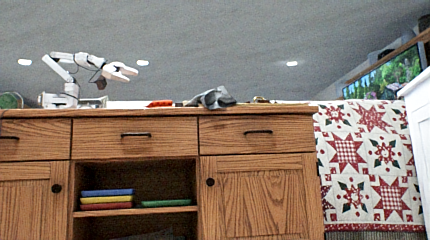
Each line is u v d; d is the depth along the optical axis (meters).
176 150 1.270
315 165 1.322
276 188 1.284
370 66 4.926
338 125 1.889
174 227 1.581
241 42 4.822
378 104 2.034
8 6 3.689
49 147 1.215
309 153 1.329
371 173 1.805
